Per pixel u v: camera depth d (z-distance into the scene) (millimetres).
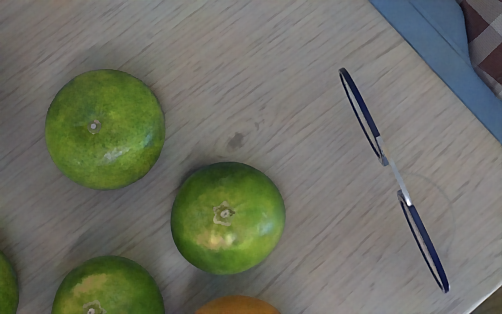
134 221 539
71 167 511
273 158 549
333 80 561
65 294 490
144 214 540
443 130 553
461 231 538
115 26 569
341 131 553
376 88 559
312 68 562
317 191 544
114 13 572
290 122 554
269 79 561
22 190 543
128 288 492
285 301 527
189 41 567
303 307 527
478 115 552
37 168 547
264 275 531
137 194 543
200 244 497
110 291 487
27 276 530
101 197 543
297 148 550
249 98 558
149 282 503
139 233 537
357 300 528
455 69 559
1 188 544
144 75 561
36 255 534
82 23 570
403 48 566
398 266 532
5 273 502
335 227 538
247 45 566
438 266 493
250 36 568
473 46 558
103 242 536
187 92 559
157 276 531
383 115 555
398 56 564
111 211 540
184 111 556
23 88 559
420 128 553
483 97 555
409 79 561
